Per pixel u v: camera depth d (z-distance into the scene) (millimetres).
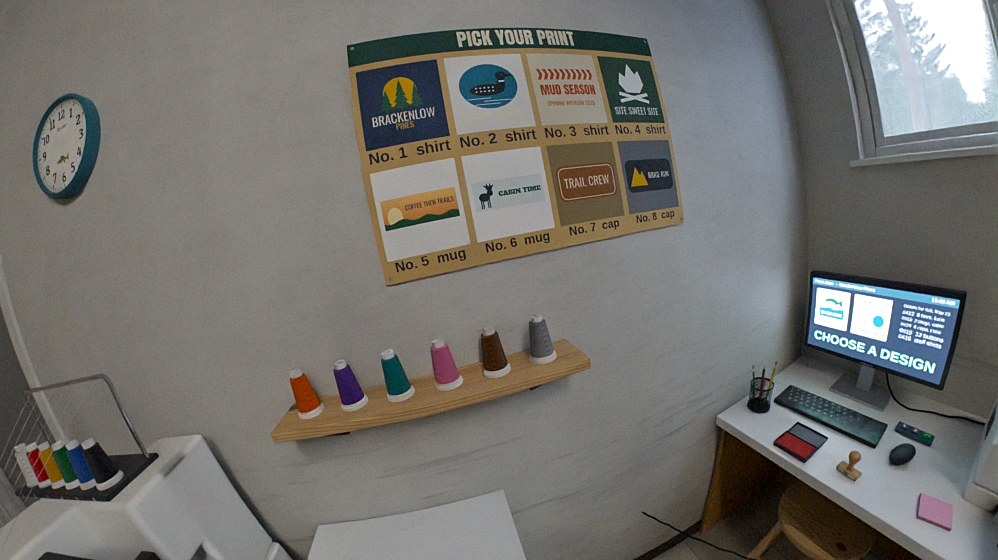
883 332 538
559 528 747
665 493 844
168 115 376
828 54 575
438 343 513
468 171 546
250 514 473
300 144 468
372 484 591
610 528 806
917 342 436
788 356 925
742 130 709
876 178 566
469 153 542
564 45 550
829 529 477
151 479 283
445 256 558
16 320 274
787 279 850
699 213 698
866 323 592
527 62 539
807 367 860
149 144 372
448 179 540
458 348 595
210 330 464
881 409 517
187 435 464
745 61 688
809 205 831
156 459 334
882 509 302
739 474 927
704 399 806
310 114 464
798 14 603
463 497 651
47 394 321
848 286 643
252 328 488
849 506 365
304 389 462
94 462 221
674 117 644
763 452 635
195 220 430
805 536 500
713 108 672
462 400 485
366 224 522
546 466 692
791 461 544
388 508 609
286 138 459
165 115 374
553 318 635
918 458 335
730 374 824
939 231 408
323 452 554
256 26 397
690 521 939
